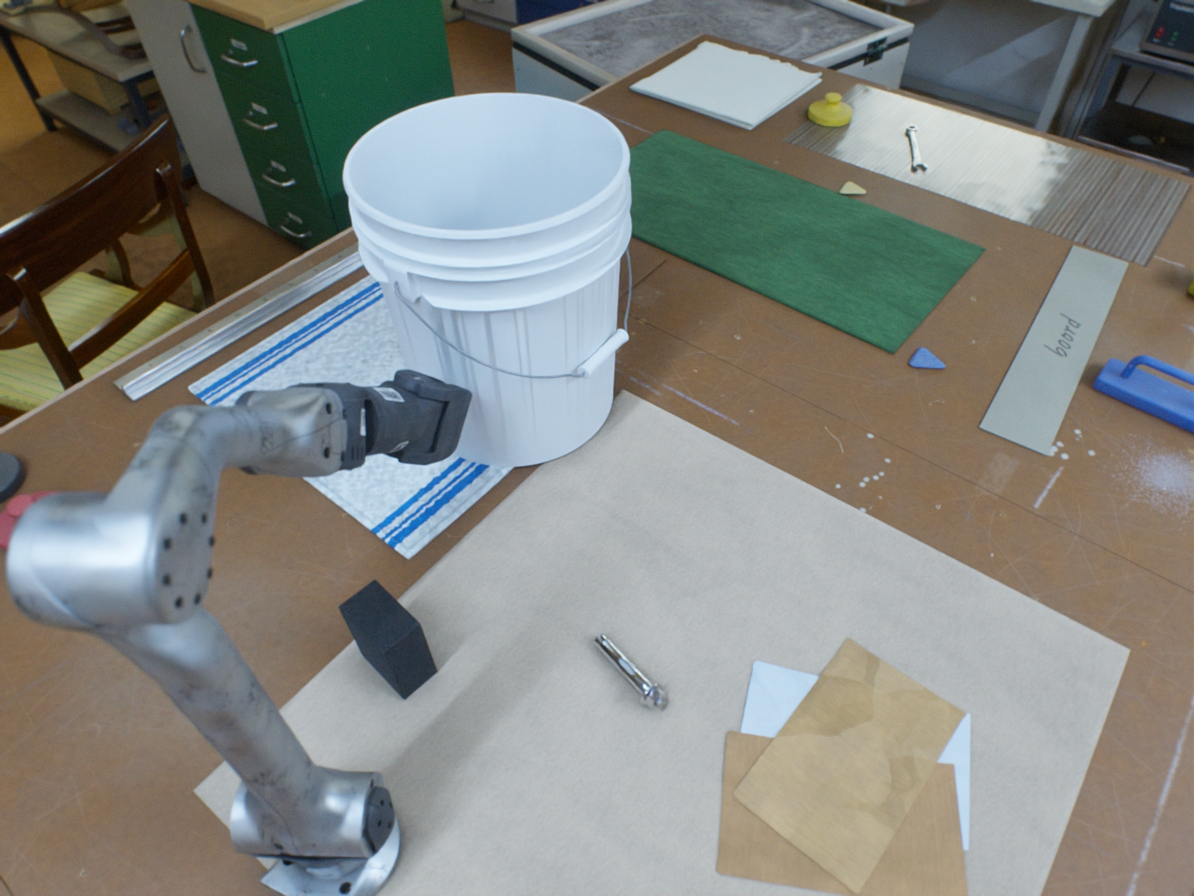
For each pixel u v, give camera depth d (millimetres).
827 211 1425
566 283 840
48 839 740
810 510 985
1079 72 3028
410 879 714
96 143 3332
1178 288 1273
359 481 1022
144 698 833
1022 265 1317
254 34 2222
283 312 1257
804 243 1360
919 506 988
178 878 717
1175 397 1080
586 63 2305
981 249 1345
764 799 753
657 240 1372
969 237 1373
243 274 2860
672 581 920
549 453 1029
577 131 949
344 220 2631
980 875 709
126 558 366
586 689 834
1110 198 1452
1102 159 1547
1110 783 761
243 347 1206
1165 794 752
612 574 927
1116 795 753
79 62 2936
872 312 1235
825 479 1019
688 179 1504
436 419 819
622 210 871
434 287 821
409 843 735
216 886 712
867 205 1439
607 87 1779
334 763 785
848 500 996
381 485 1017
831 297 1261
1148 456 1036
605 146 920
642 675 823
